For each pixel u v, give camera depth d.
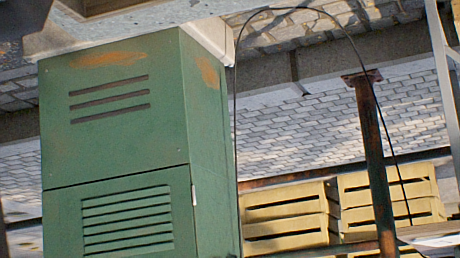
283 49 2.682
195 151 2.042
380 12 2.460
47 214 2.103
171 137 2.033
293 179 2.662
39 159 3.282
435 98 3.000
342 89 2.781
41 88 2.210
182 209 1.969
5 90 2.804
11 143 3.031
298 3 2.332
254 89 2.720
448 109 1.844
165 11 0.555
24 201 4.035
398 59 2.567
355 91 2.658
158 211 1.990
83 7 0.451
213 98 2.253
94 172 2.089
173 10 0.555
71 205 2.084
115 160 2.075
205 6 0.554
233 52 2.417
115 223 2.019
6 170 3.401
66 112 2.163
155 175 2.017
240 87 2.740
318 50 2.669
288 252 2.608
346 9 2.417
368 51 2.607
